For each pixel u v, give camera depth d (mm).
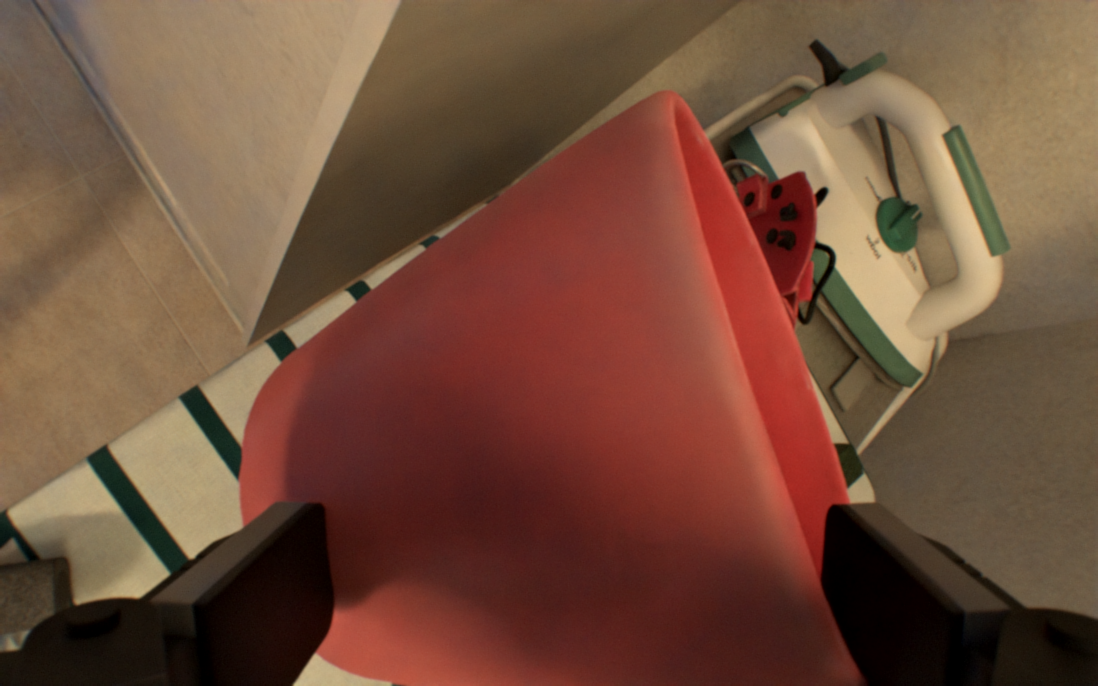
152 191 1030
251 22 402
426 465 92
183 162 792
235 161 604
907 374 533
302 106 395
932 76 685
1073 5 559
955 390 742
